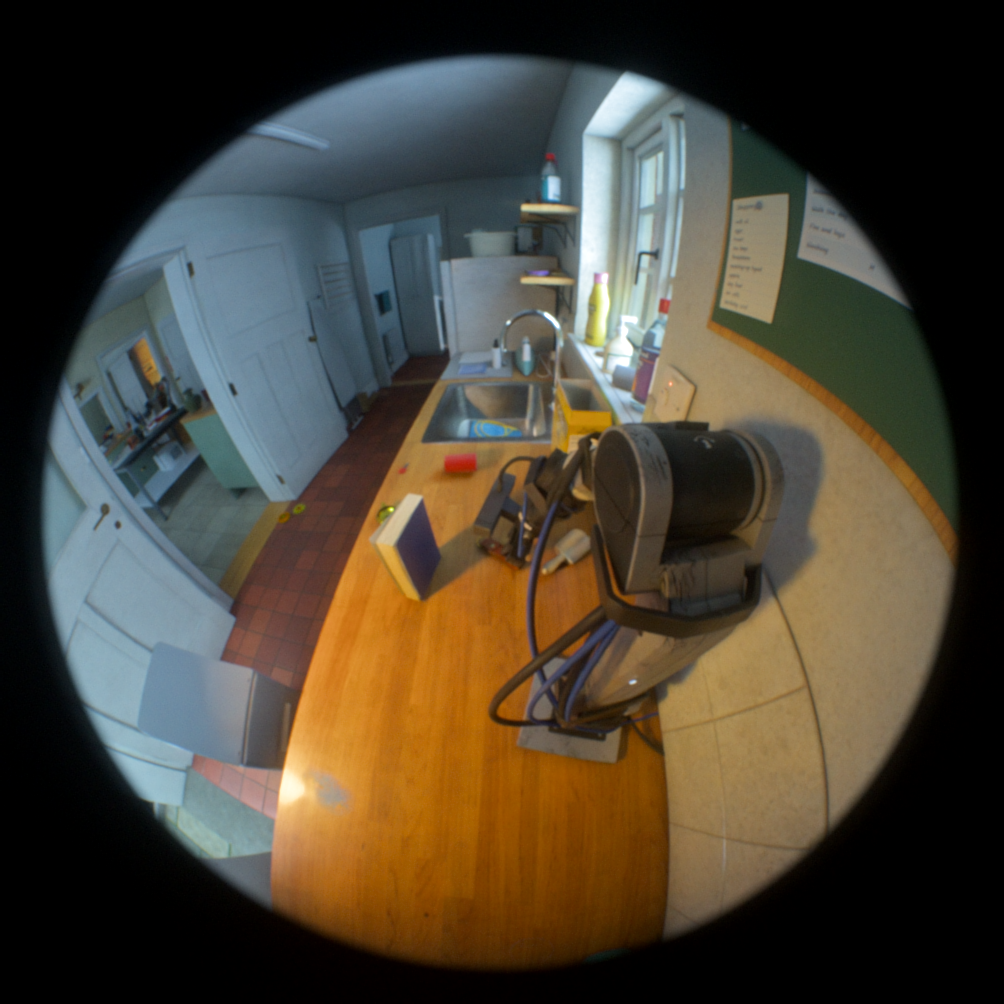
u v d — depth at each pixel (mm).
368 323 3009
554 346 1737
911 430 63
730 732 215
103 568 554
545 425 981
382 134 778
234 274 1076
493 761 355
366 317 2952
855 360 96
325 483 2254
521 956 112
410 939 129
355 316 2788
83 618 393
